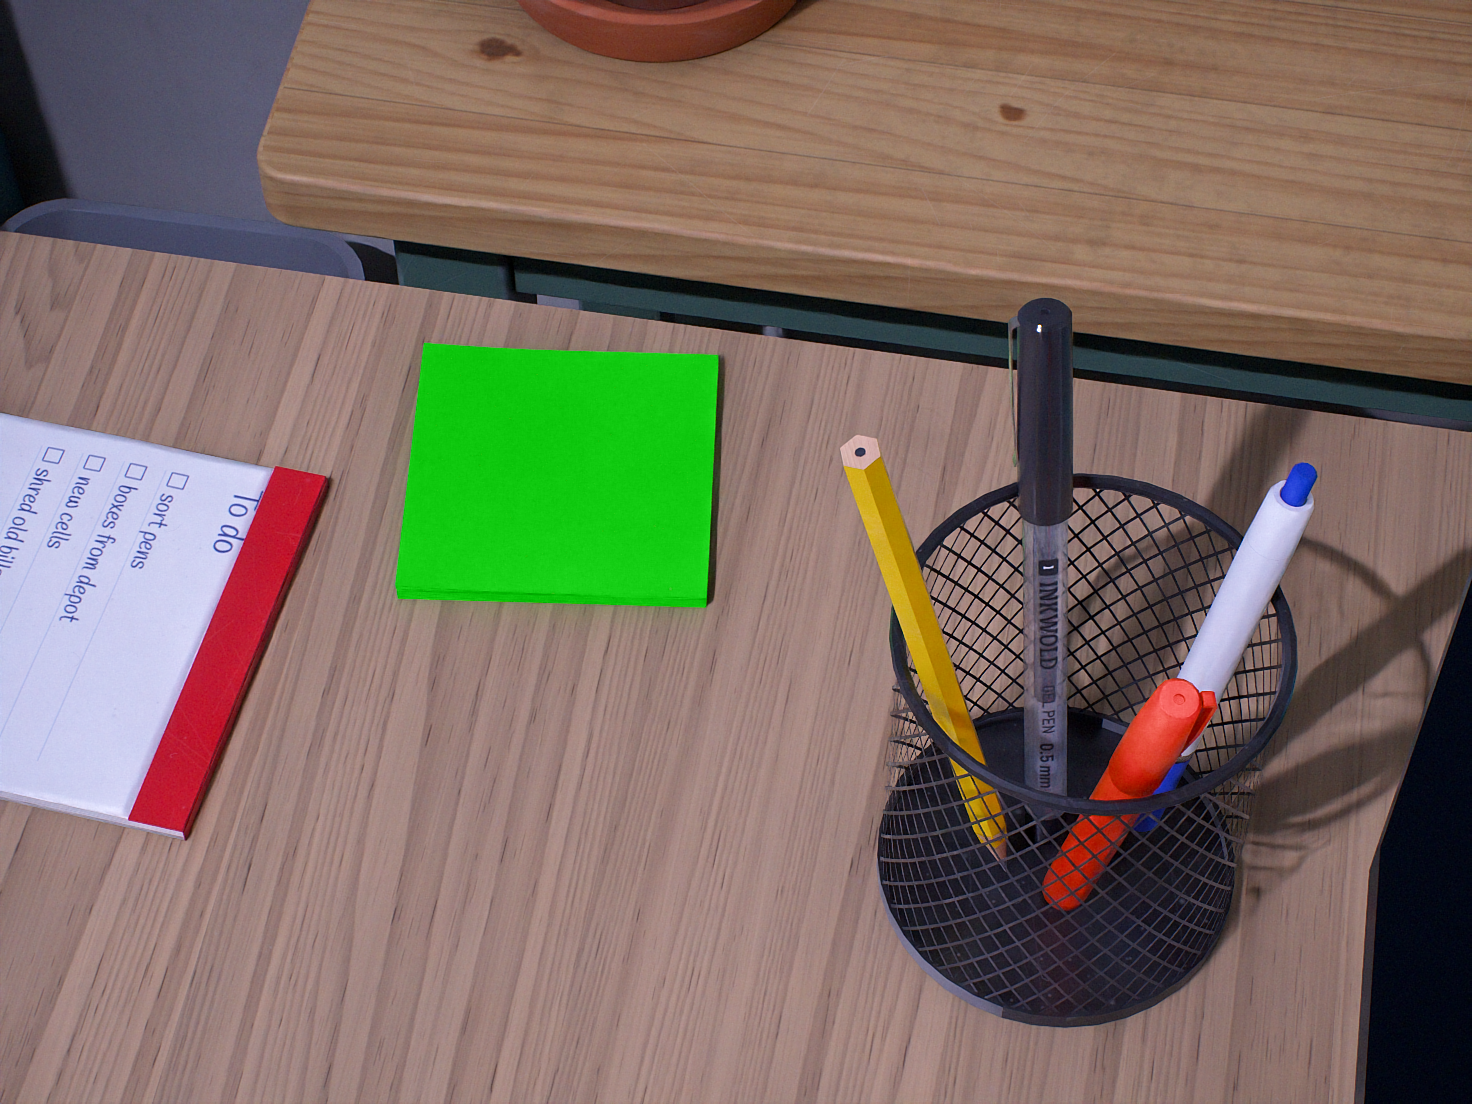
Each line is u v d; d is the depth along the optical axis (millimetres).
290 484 775
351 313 813
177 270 822
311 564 767
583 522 769
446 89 914
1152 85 915
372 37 926
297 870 717
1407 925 444
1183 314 873
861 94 913
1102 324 883
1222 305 868
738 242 882
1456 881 402
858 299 893
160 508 771
